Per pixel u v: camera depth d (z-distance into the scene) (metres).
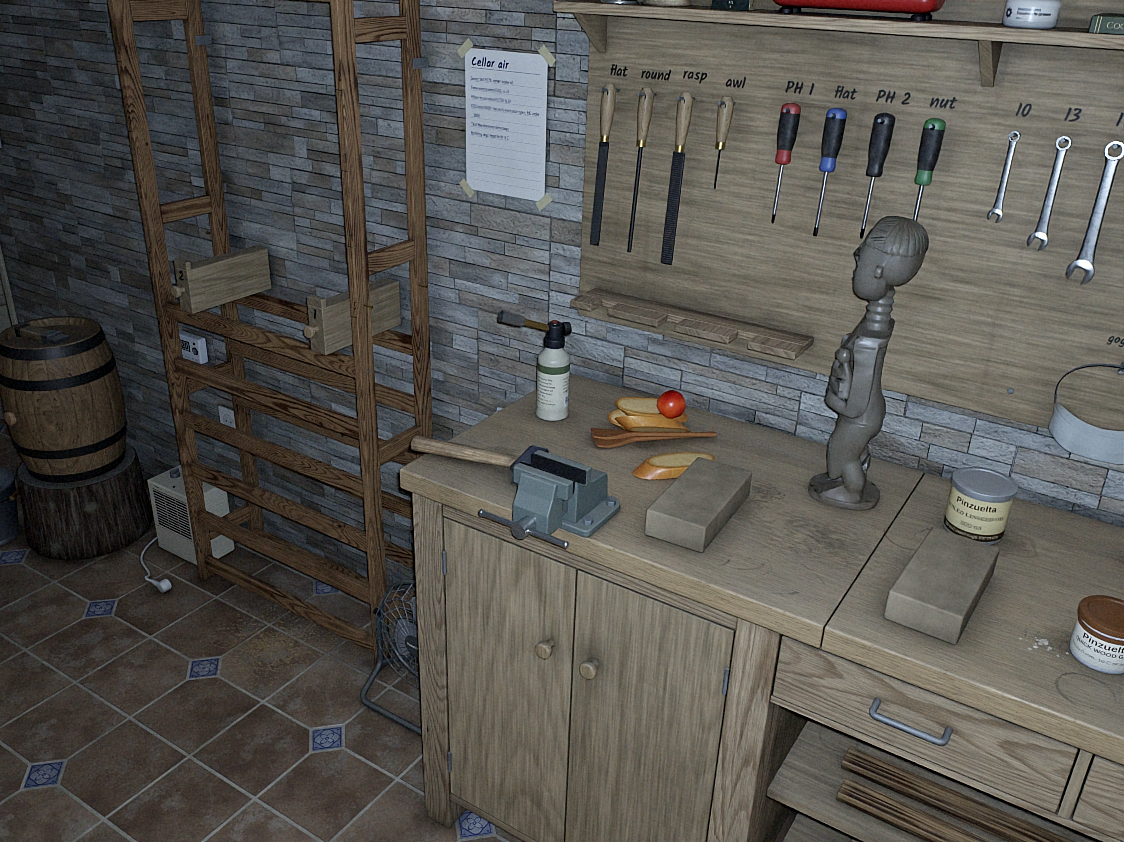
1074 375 1.595
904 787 1.660
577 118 1.974
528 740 1.871
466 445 1.801
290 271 2.620
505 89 2.036
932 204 1.622
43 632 2.685
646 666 1.630
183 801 2.172
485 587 1.782
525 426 1.940
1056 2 1.357
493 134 2.092
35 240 3.268
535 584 1.707
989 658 1.332
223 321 2.440
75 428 2.852
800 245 1.772
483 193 2.173
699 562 1.523
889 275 1.498
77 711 2.415
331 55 2.271
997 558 1.557
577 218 2.060
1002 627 1.395
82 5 2.697
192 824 2.117
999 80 1.503
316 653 2.639
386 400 2.486
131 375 3.236
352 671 2.577
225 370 2.779
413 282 2.289
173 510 2.947
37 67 2.913
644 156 1.880
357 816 2.150
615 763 1.758
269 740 2.346
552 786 1.881
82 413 2.848
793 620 1.410
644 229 1.937
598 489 1.628
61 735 2.341
